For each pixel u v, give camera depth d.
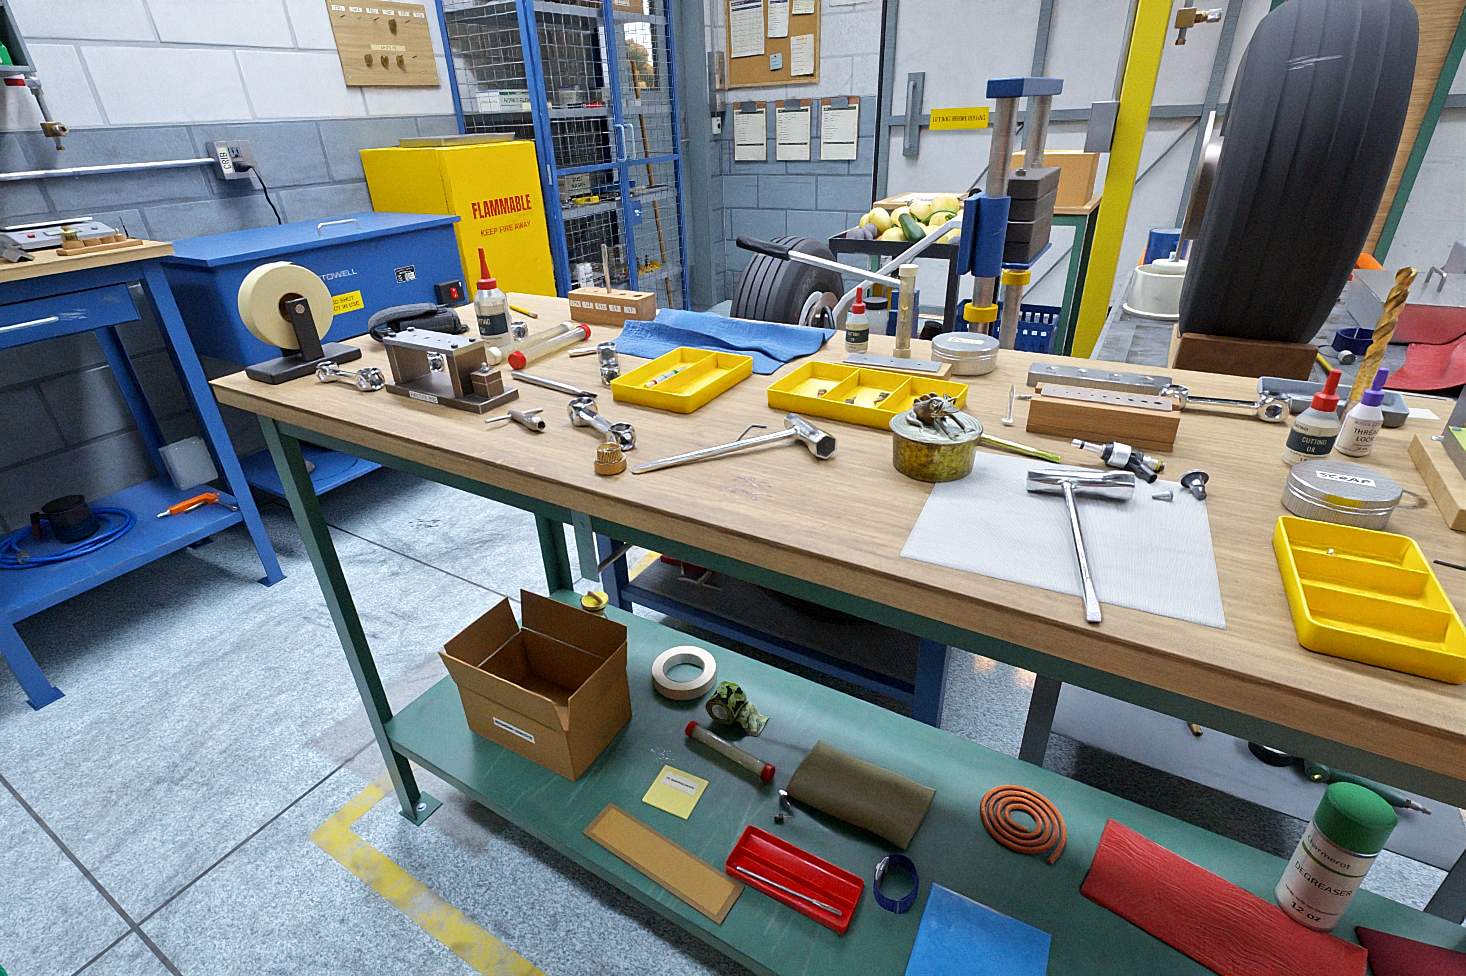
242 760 1.495
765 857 1.015
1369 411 0.605
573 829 1.070
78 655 1.823
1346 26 0.749
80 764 1.504
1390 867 1.188
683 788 1.122
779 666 1.677
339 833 1.330
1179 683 0.424
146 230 2.058
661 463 0.655
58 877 1.276
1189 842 1.010
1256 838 1.244
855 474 0.633
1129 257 3.616
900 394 0.767
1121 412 0.650
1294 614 0.433
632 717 1.264
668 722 1.250
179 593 2.050
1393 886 1.160
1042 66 3.443
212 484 2.349
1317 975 0.850
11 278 1.448
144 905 1.222
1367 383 0.642
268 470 2.259
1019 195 1.320
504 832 1.318
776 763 1.162
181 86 2.056
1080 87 3.432
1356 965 0.856
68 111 1.863
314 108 2.376
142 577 2.132
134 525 1.905
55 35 1.812
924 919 0.928
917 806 1.076
